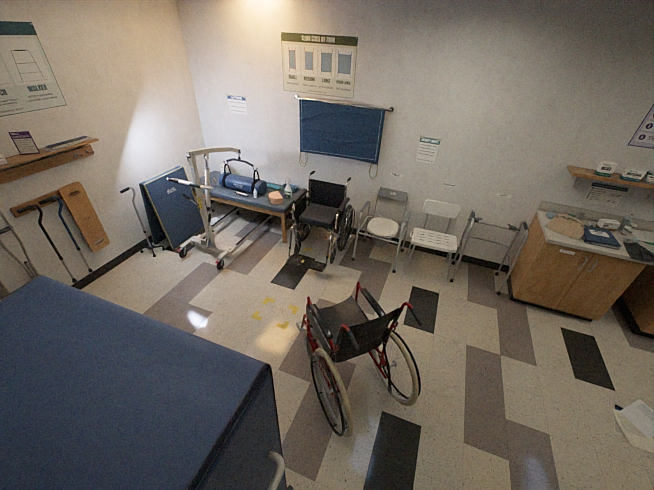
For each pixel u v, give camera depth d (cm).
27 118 248.6
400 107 321.5
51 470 74.2
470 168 330.0
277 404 237.0
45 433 80.5
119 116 317.0
